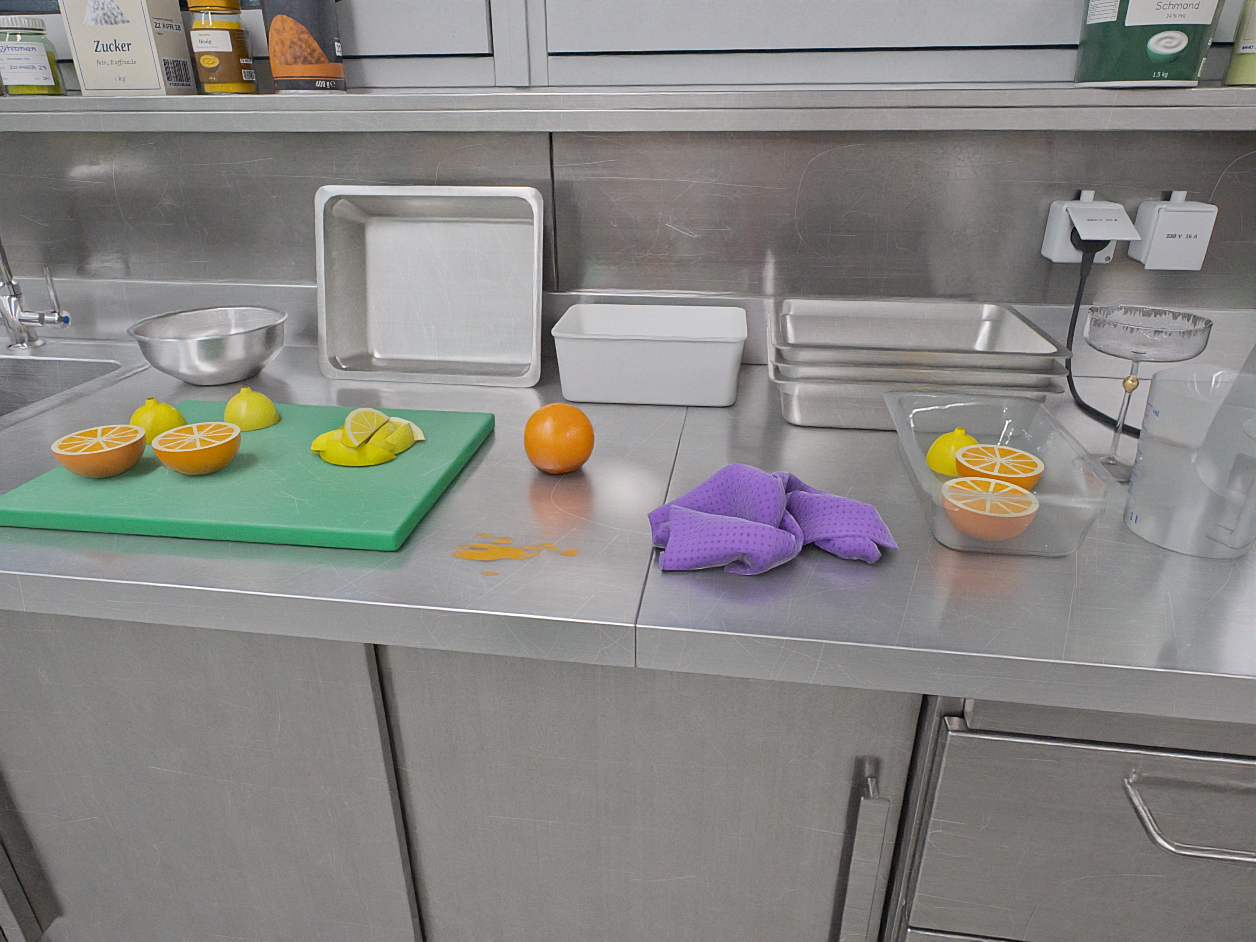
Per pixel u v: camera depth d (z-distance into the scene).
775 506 0.663
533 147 1.122
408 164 1.157
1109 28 0.868
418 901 0.838
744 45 1.030
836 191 1.086
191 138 1.189
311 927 0.851
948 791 0.611
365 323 1.202
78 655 0.735
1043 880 0.633
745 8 1.013
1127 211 1.044
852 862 0.690
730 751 0.693
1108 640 0.562
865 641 0.562
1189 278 1.065
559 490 0.790
